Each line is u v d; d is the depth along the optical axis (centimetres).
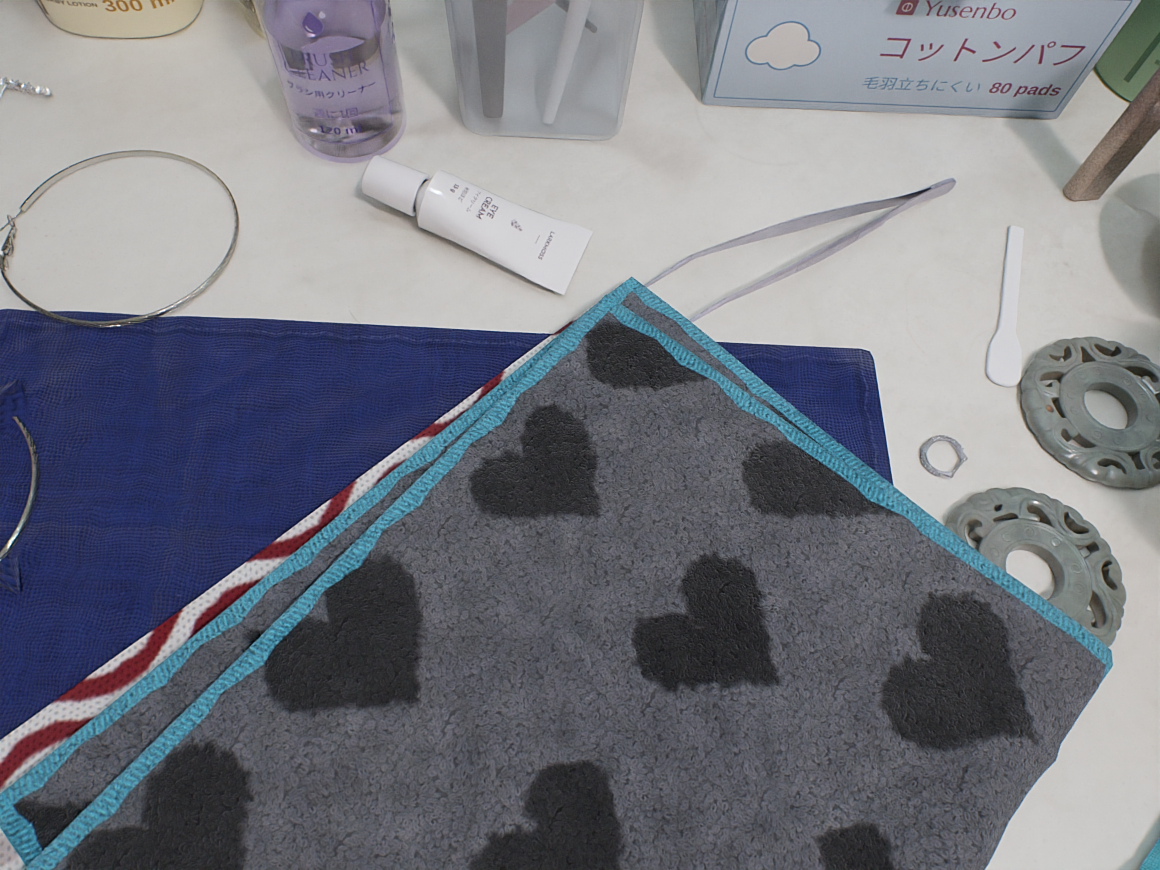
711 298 31.5
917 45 33.1
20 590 25.3
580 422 27.2
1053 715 23.7
